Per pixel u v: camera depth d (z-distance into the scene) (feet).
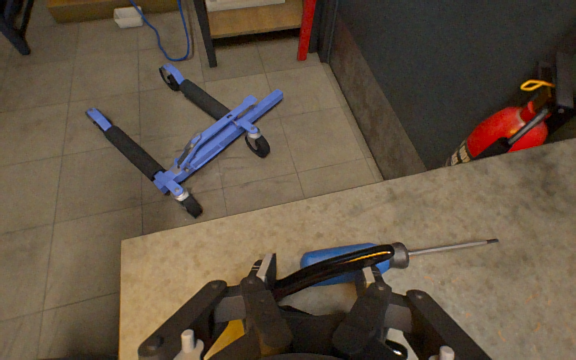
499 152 1.537
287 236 0.885
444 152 2.861
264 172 4.240
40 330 3.167
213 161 4.295
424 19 2.743
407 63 3.131
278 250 0.863
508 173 1.029
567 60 1.485
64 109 4.650
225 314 0.518
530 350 0.763
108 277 3.457
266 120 4.711
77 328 3.190
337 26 4.665
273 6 5.331
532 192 0.996
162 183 3.711
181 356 0.390
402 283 0.832
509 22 1.968
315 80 5.199
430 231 0.912
